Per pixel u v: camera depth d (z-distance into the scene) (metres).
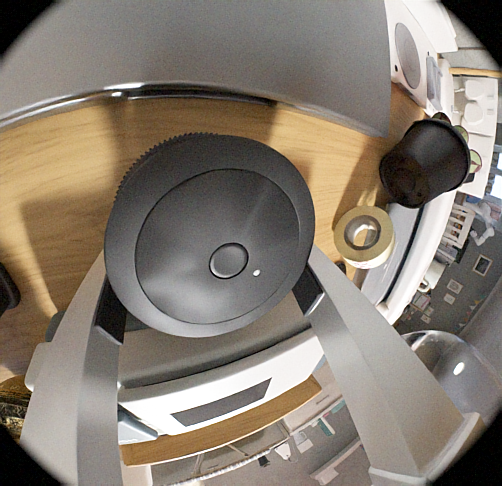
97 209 0.075
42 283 0.070
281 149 0.107
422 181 0.118
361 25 0.064
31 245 0.061
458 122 0.230
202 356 0.070
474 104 0.164
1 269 0.050
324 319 0.052
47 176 0.056
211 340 0.078
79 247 0.077
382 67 0.086
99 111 0.057
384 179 0.166
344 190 0.149
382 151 0.155
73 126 0.054
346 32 0.064
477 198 1.918
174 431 0.077
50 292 0.074
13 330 0.063
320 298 0.054
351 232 0.154
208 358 0.071
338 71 0.075
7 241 0.052
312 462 0.901
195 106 0.076
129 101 0.062
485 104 0.146
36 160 0.050
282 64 0.064
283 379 0.096
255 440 1.158
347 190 0.151
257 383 0.080
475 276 2.450
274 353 0.074
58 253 0.071
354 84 0.083
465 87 0.164
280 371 0.085
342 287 0.052
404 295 0.256
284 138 0.105
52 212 0.063
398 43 0.084
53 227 0.066
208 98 0.074
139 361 0.062
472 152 0.095
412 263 0.237
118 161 0.072
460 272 2.837
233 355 0.076
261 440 1.156
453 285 3.016
